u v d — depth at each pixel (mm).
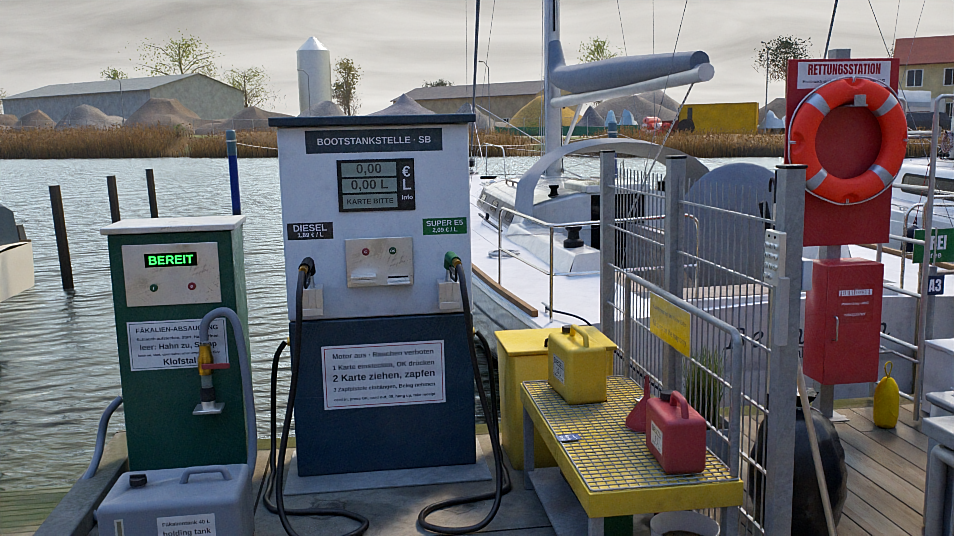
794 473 3135
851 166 4304
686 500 2609
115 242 3599
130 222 3767
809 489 3118
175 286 3654
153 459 3771
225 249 3666
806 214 4312
